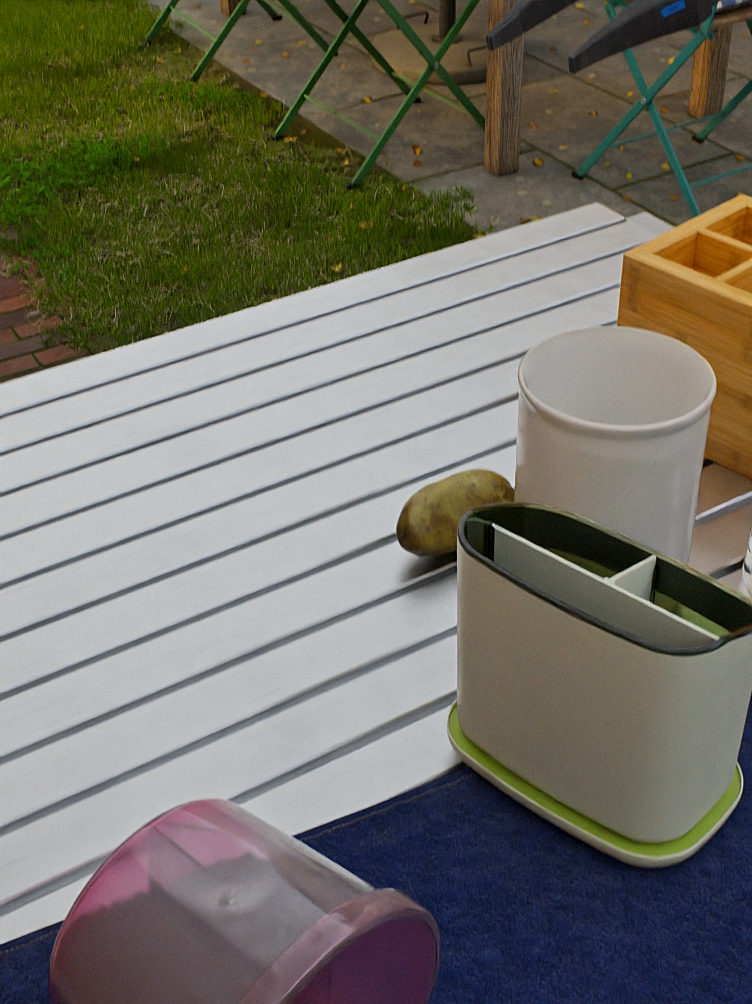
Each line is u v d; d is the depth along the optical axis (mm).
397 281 1430
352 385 1270
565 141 3649
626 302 1160
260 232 3246
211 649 989
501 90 3343
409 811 860
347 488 1142
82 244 3205
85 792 889
